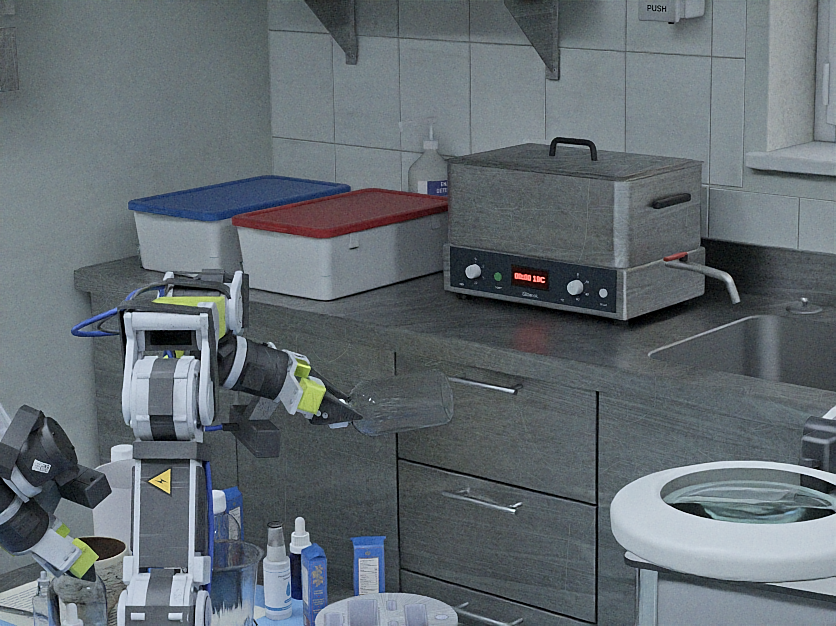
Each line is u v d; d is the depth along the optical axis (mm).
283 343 3830
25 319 4106
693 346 3484
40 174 4084
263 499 3952
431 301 3791
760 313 3648
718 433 3203
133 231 4304
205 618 1769
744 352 3621
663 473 1432
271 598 2204
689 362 3479
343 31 4336
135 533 1789
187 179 4407
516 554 3538
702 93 3801
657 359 3399
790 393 3106
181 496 1791
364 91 4373
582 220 3554
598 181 3514
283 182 4329
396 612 2072
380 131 4364
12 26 3977
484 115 4163
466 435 3563
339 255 3796
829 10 3767
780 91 3746
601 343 3443
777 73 3728
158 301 1899
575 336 3496
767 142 3735
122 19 4197
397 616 2061
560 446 3425
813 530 1312
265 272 3887
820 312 3647
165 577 1775
